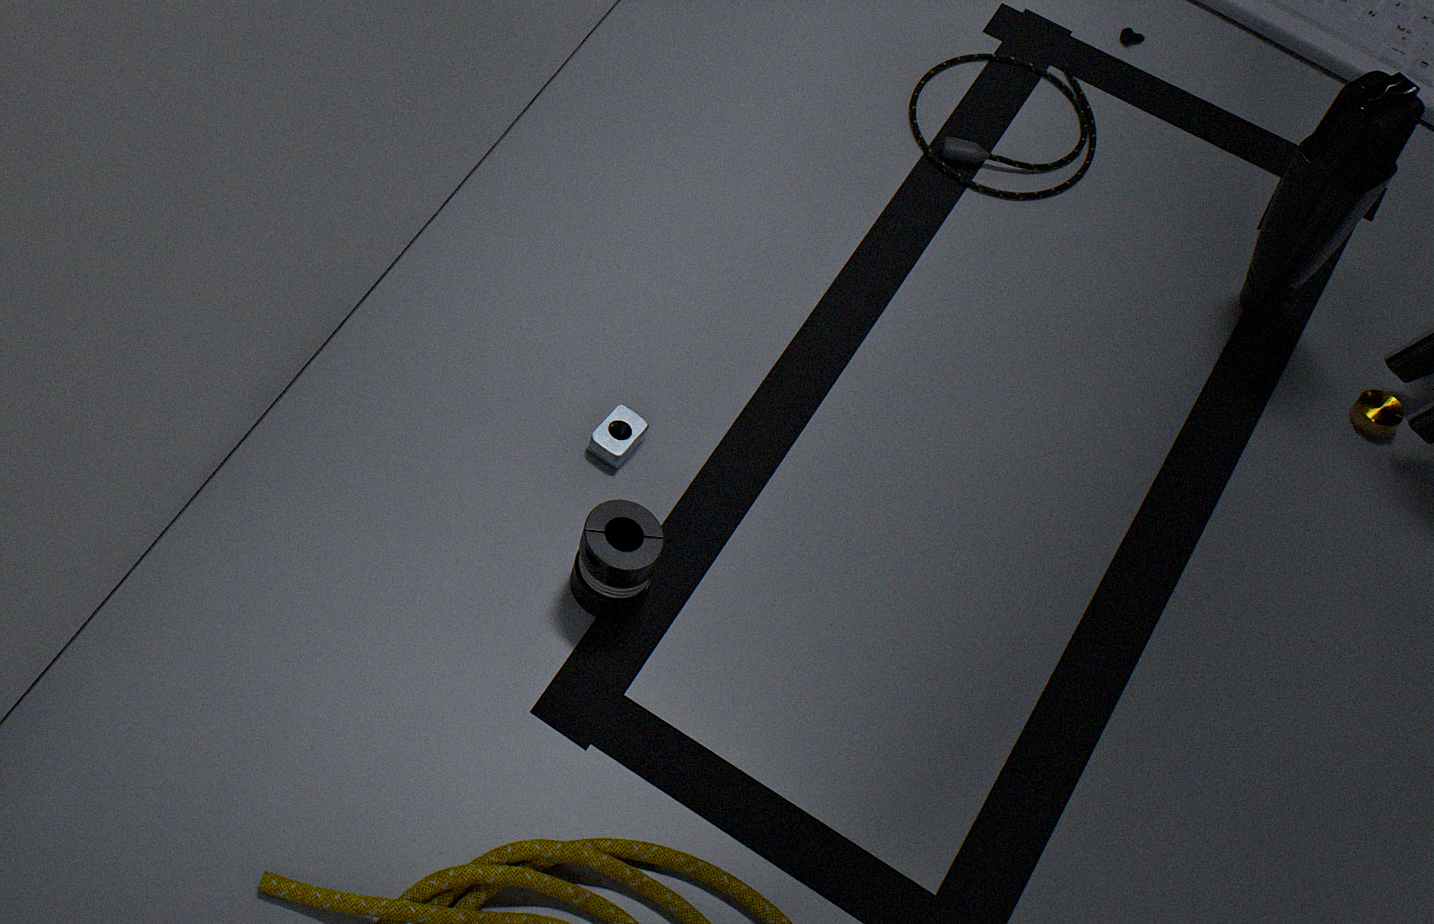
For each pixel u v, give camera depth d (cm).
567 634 116.9
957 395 128.1
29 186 87.2
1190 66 146.5
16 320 91.9
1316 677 116.8
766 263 134.1
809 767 112.4
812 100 143.2
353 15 108.4
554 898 107.4
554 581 119.0
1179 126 142.8
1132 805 111.7
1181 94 144.7
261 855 108.3
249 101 102.3
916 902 107.9
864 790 111.7
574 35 143.6
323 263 122.0
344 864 108.1
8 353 92.8
